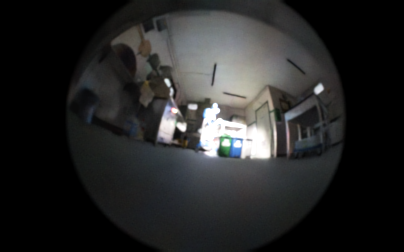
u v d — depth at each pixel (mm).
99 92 478
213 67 2784
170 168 339
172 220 56
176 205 99
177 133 3361
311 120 854
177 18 1128
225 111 5131
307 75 1469
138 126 1042
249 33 1339
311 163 256
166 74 2027
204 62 2625
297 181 133
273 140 2250
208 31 1545
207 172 396
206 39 1798
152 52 1301
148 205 70
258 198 126
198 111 4289
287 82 2343
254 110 3915
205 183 243
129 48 665
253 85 3184
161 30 1083
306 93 2106
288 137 1053
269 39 1255
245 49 1859
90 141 119
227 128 2768
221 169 504
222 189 203
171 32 1551
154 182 163
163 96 1421
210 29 1479
